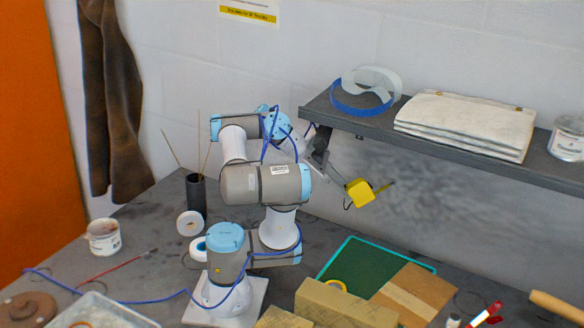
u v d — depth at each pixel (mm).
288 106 1564
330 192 1628
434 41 1271
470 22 1212
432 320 1285
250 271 1394
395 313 1148
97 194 2023
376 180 1526
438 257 1537
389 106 1238
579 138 1075
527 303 1350
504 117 1163
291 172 1036
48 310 1222
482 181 1367
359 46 1371
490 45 1212
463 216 1439
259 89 1589
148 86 1816
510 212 1367
